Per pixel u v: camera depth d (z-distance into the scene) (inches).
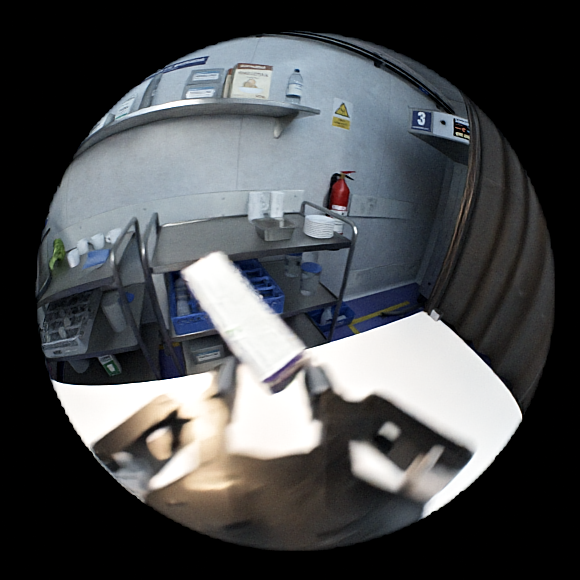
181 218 44.06
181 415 2.87
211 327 35.13
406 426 2.53
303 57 31.26
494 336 17.20
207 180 42.98
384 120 51.55
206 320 33.96
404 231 82.99
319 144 49.33
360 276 82.96
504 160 10.92
